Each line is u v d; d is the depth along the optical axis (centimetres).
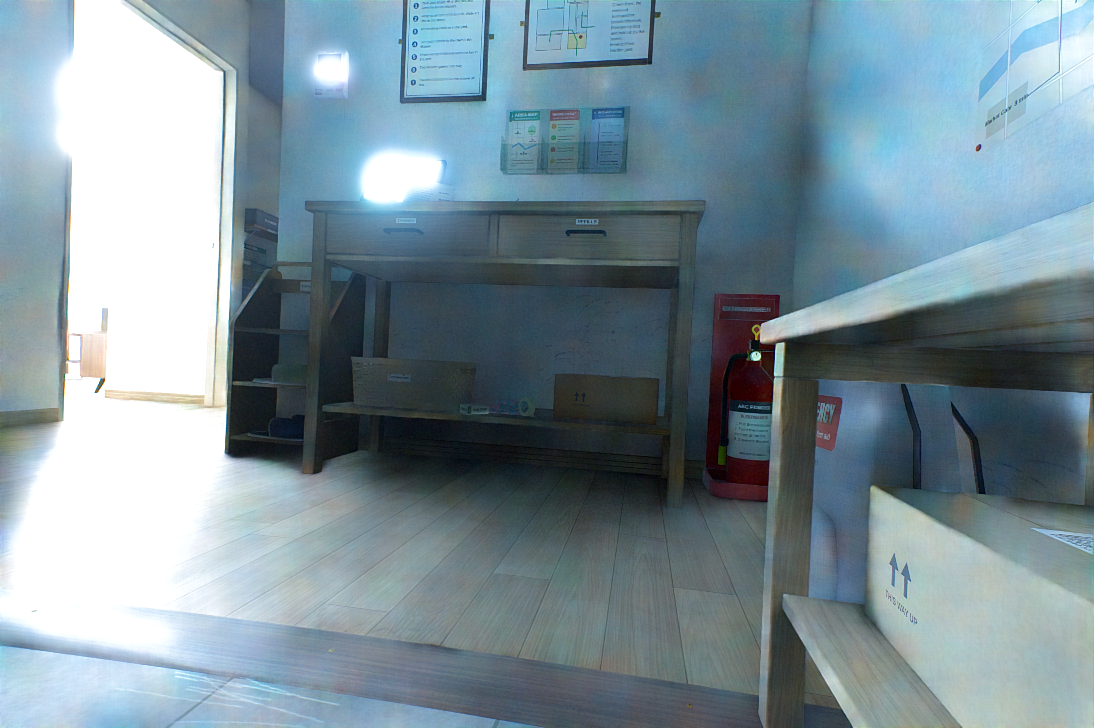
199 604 72.9
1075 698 24.8
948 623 34.8
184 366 321.6
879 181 109.9
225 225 315.6
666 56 175.0
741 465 150.4
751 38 170.5
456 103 187.4
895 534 42.6
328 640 64.4
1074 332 31.0
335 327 173.2
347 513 116.3
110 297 330.2
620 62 176.0
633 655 64.9
